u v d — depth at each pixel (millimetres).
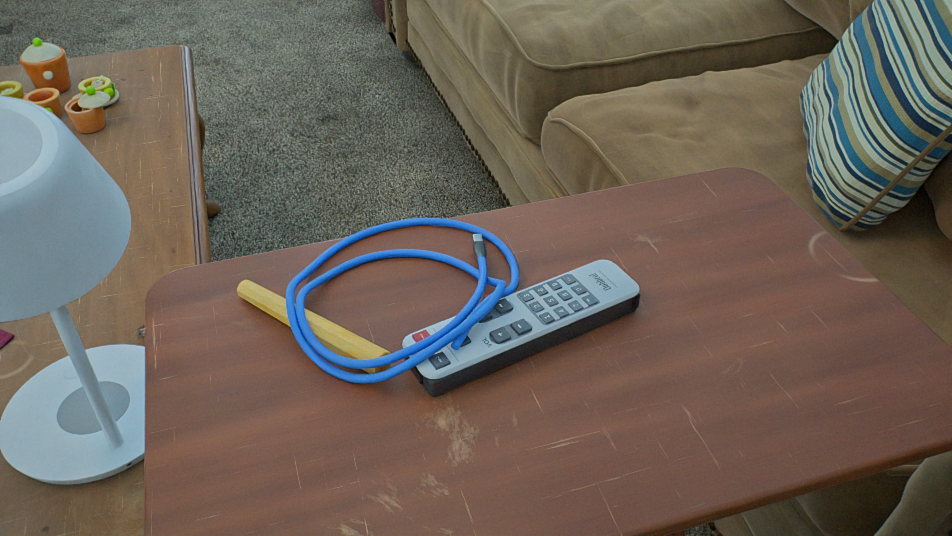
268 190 1939
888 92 989
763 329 637
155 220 1183
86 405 893
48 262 681
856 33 1123
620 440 554
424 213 1857
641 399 582
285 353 619
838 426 563
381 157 2038
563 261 702
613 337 631
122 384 916
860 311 652
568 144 1330
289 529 502
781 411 573
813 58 1495
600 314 629
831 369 604
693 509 512
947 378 596
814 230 735
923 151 959
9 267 665
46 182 657
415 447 550
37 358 971
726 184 793
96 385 793
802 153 1217
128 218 769
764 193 781
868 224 1044
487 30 1598
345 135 2122
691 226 741
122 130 1381
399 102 2258
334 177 1979
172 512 512
